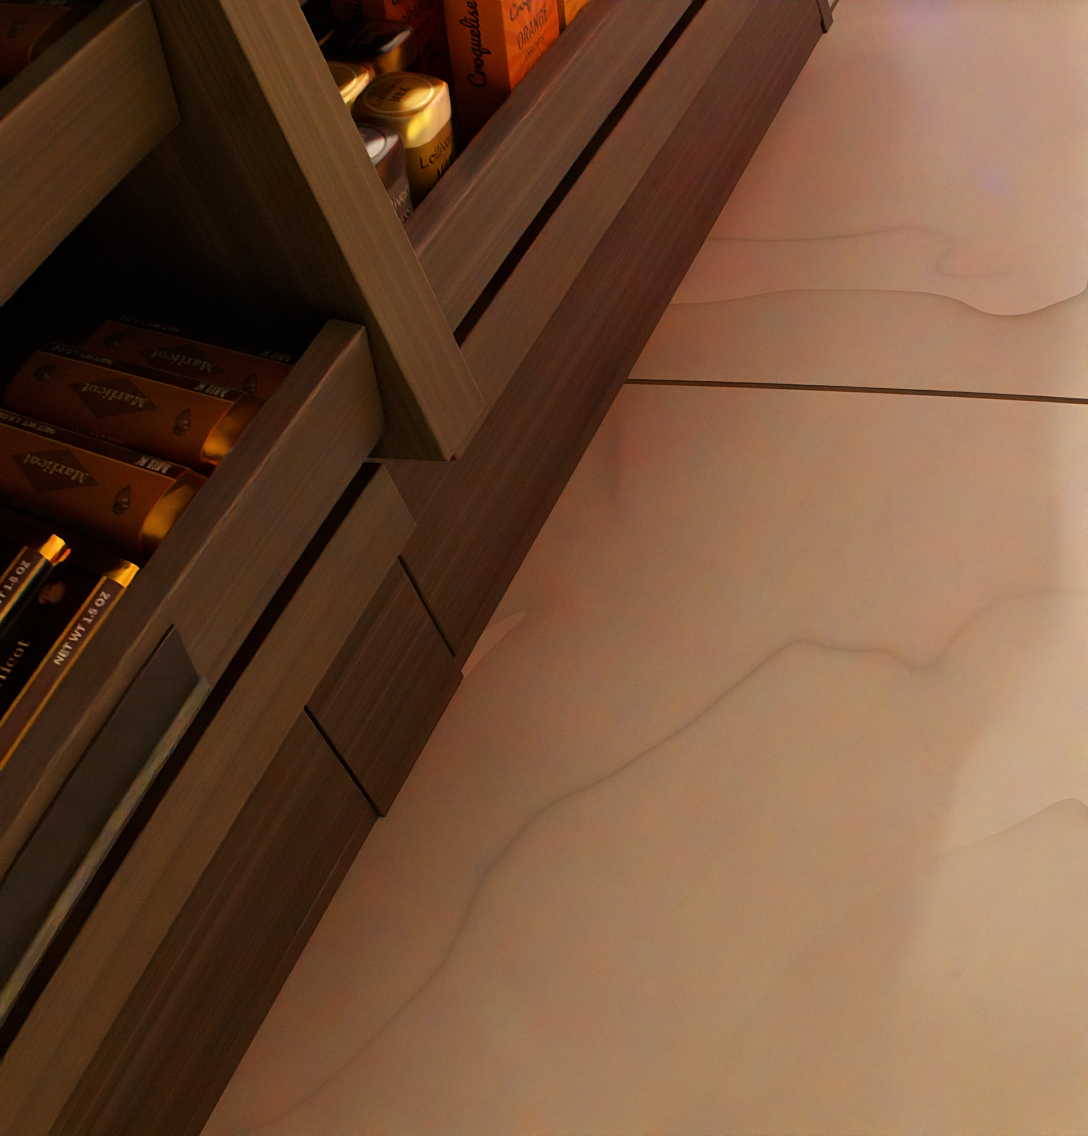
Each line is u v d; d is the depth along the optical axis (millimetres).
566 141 662
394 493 600
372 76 600
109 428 515
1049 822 638
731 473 880
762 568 816
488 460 838
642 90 754
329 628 571
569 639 829
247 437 501
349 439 546
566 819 739
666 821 717
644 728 764
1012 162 1016
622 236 952
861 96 1152
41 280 604
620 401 966
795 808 696
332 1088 668
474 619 839
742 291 1009
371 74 589
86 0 465
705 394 942
